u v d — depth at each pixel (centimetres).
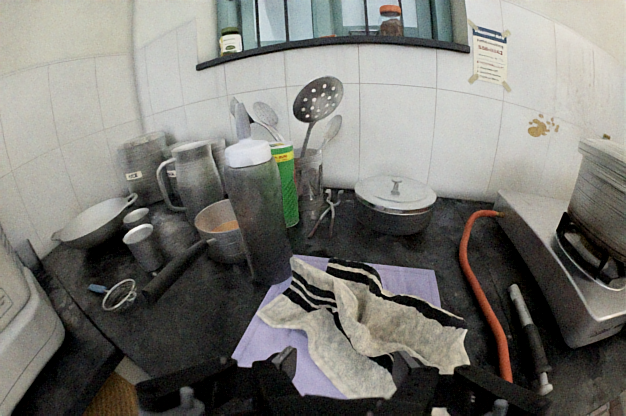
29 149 29.6
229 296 32.0
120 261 38.7
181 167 44.0
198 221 40.1
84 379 14.6
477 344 20.5
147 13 49.4
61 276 31.7
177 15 49.2
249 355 23.2
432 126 49.9
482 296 25.5
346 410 5.4
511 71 34.6
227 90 59.8
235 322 27.7
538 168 43.0
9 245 14.5
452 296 28.4
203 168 45.9
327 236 45.1
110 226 41.4
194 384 6.0
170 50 56.0
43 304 16.0
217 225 46.2
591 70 19.5
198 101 63.9
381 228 44.3
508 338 19.6
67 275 32.4
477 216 39.2
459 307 26.4
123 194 71.3
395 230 43.2
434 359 18.4
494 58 34.8
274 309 29.2
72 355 16.9
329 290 26.9
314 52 48.7
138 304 29.0
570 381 9.2
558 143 36.7
